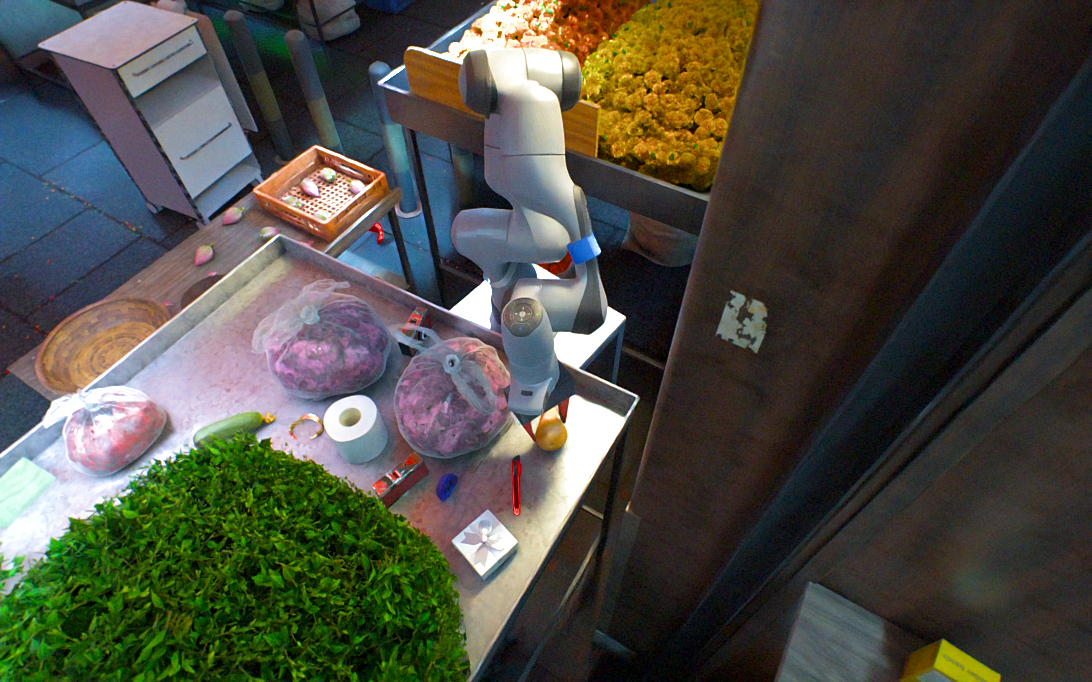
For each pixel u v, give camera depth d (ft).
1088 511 1.789
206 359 4.899
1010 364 1.576
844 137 1.417
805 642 2.763
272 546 3.137
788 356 1.997
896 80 1.279
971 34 1.159
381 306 5.187
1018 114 1.207
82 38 8.229
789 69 1.377
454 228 4.182
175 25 8.452
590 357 5.018
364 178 7.079
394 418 4.469
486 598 3.635
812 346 1.912
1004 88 1.190
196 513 3.368
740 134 1.548
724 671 4.651
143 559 3.038
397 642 3.115
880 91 1.310
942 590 2.443
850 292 1.700
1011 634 2.404
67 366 5.551
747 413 2.317
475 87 3.343
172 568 2.998
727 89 5.713
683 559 3.590
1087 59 0.994
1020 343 1.538
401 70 6.377
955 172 1.342
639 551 3.868
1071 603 2.099
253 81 9.963
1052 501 1.834
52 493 4.198
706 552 3.358
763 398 2.208
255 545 3.121
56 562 3.376
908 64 1.248
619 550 4.014
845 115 1.382
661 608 4.407
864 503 2.321
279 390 4.673
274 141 10.887
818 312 1.807
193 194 9.472
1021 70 1.156
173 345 5.003
